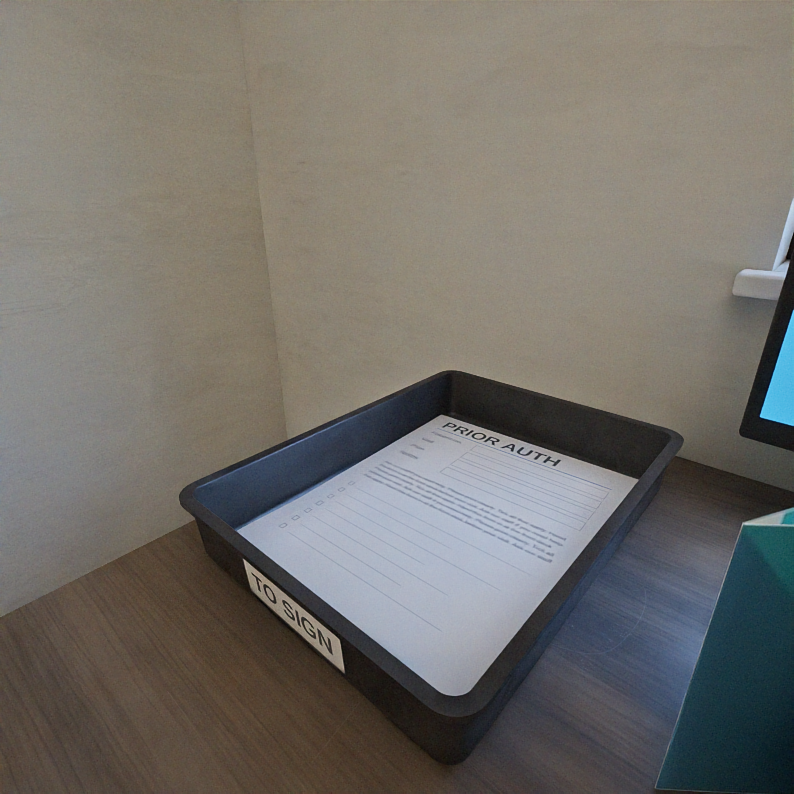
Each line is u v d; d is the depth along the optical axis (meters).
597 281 0.526
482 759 0.236
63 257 0.679
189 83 0.740
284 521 0.387
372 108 0.652
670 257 0.473
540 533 0.370
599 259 0.517
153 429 0.839
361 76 0.648
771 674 0.190
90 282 0.712
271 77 0.761
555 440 0.492
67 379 0.722
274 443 1.044
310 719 0.254
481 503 0.406
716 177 0.430
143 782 0.229
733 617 0.180
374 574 0.334
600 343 0.544
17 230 0.635
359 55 0.640
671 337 0.494
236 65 0.784
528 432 0.510
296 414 1.013
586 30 0.462
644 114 0.452
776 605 0.176
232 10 0.758
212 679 0.276
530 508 0.399
